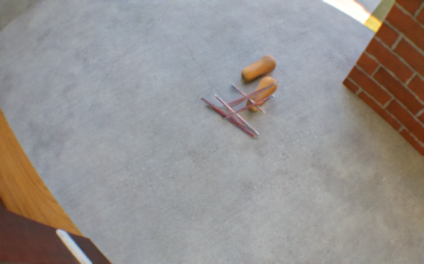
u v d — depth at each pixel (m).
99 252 0.689
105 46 1.010
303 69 1.033
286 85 0.995
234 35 1.073
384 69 0.832
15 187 0.751
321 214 0.814
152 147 0.861
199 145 0.877
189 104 0.932
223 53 1.031
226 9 1.134
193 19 1.095
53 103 0.894
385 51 0.783
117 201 0.783
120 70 0.968
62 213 0.744
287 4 1.186
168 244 0.747
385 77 0.849
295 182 0.851
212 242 0.760
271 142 0.900
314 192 0.842
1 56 0.968
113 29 1.049
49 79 0.933
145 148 0.858
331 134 0.930
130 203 0.785
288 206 0.819
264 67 0.962
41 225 0.454
